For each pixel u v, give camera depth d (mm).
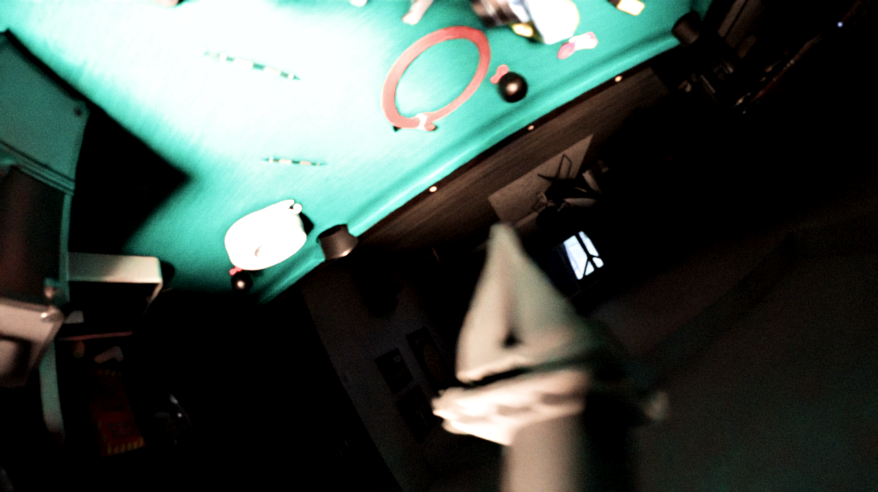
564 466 87
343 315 2585
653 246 5388
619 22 447
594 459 85
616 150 4433
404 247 3984
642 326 2376
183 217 405
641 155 3805
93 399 483
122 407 628
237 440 2531
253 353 2393
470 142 669
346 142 492
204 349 957
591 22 431
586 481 80
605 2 380
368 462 1950
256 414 2412
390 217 790
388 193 736
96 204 246
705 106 3458
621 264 5610
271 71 282
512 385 101
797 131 1929
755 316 1448
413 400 2727
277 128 378
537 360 101
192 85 234
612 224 5699
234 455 2565
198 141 307
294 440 2225
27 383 87
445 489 2041
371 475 1945
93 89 138
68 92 107
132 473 1725
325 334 2240
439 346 4095
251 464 2464
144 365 823
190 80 227
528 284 124
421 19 321
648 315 2518
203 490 2447
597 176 4925
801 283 1151
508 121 639
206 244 509
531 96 623
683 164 3226
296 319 2247
